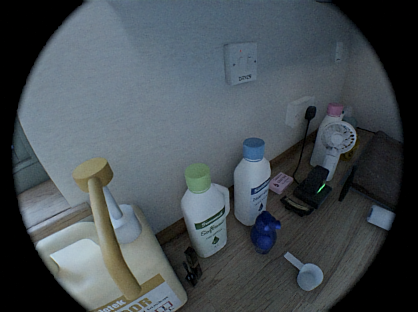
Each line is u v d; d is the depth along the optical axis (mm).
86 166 179
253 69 398
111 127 287
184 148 400
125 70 265
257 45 408
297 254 392
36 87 198
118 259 104
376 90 755
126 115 295
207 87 372
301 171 644
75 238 186
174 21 277
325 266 356
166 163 386
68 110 238
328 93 791
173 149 382
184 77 331
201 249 387
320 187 491
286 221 474
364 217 440
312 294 312
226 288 350
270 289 337
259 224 362
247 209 438
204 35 319
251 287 346
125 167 331
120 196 348
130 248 220
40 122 219
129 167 336
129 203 368
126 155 323
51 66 201
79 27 202
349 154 633
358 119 894
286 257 356
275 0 382
